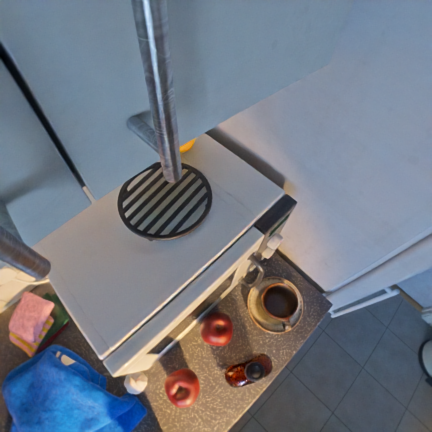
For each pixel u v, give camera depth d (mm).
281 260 700
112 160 158
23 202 129
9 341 563
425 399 1237
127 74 124
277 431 1171
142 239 434
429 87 240
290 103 398
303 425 1184
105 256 416
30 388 481
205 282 401
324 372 1320
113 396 483
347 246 500
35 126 107
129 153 165
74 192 152
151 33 77
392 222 381
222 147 551
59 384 473
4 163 107
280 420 1198
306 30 206
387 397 1245
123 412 483
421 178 304
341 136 364
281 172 523
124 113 140
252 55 182
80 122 124
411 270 402
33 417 447
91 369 532
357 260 500
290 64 228
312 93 355
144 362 430
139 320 366
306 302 641
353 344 1397
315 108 368
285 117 425
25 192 126
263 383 542
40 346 552
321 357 1363
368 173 365
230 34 152
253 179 507
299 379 1303
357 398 1246
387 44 245
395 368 1322
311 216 534
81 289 385
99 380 523
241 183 501
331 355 1367
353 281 560
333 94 331
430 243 346
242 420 1198
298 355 1370
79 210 166
